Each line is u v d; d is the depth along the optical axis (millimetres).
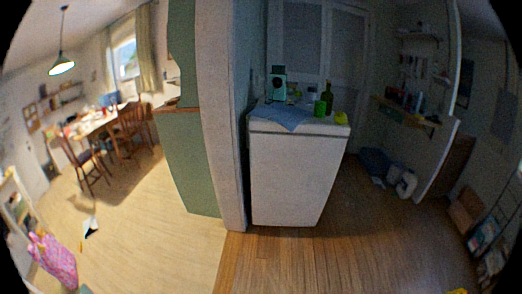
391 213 1100
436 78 776
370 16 1117
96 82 1649
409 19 856
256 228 1114
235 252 925
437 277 358
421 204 1090
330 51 1473
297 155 769
